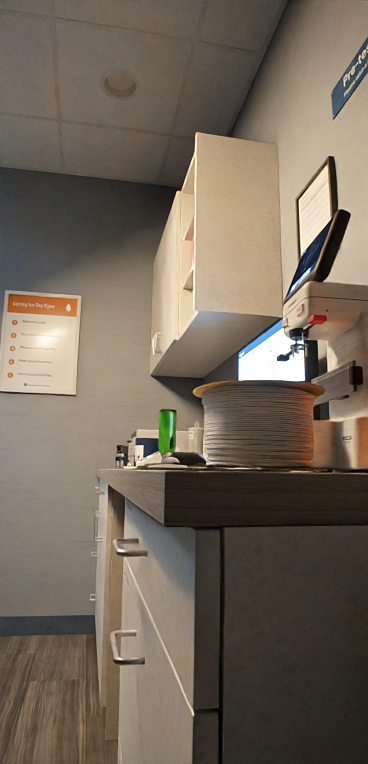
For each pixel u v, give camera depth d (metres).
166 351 2.255
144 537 0.584
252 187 1.782
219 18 1.874
